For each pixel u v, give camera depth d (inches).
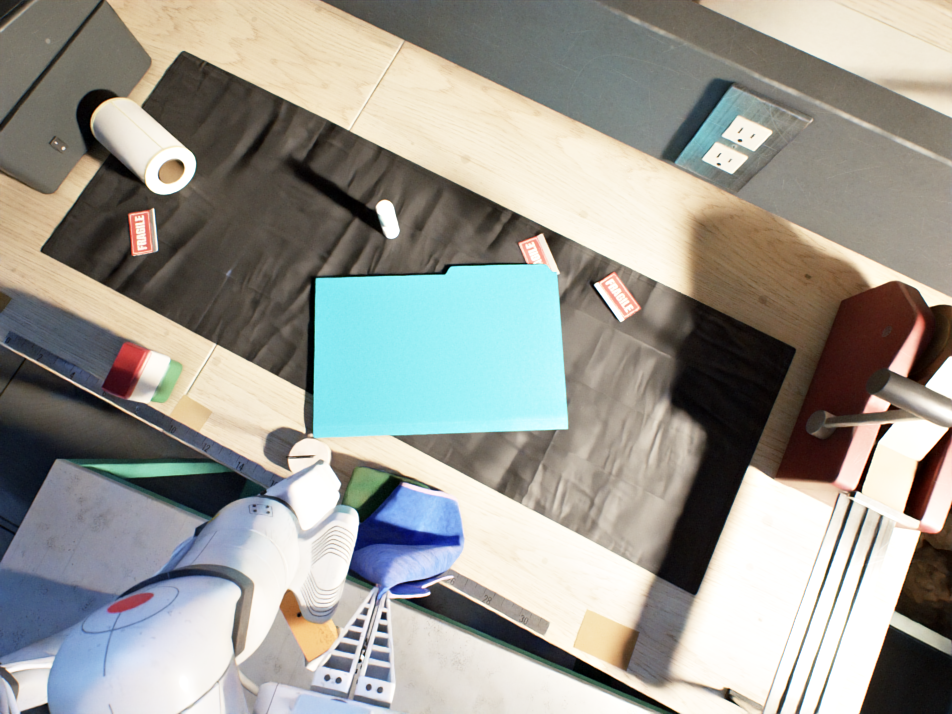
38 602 26.65
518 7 17.94
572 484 26.45
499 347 27.40
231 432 26.62
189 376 27.08
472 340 27.44
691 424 27.13
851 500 23.15
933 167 16.03
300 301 27.85
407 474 26.43
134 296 27.70
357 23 30.95
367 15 21.89
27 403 61.62
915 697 57.91
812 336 28.13
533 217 29.01
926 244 18.84
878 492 22.62
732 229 29.12
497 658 26.62
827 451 23.56
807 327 28.21
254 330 27.52
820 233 20.86
